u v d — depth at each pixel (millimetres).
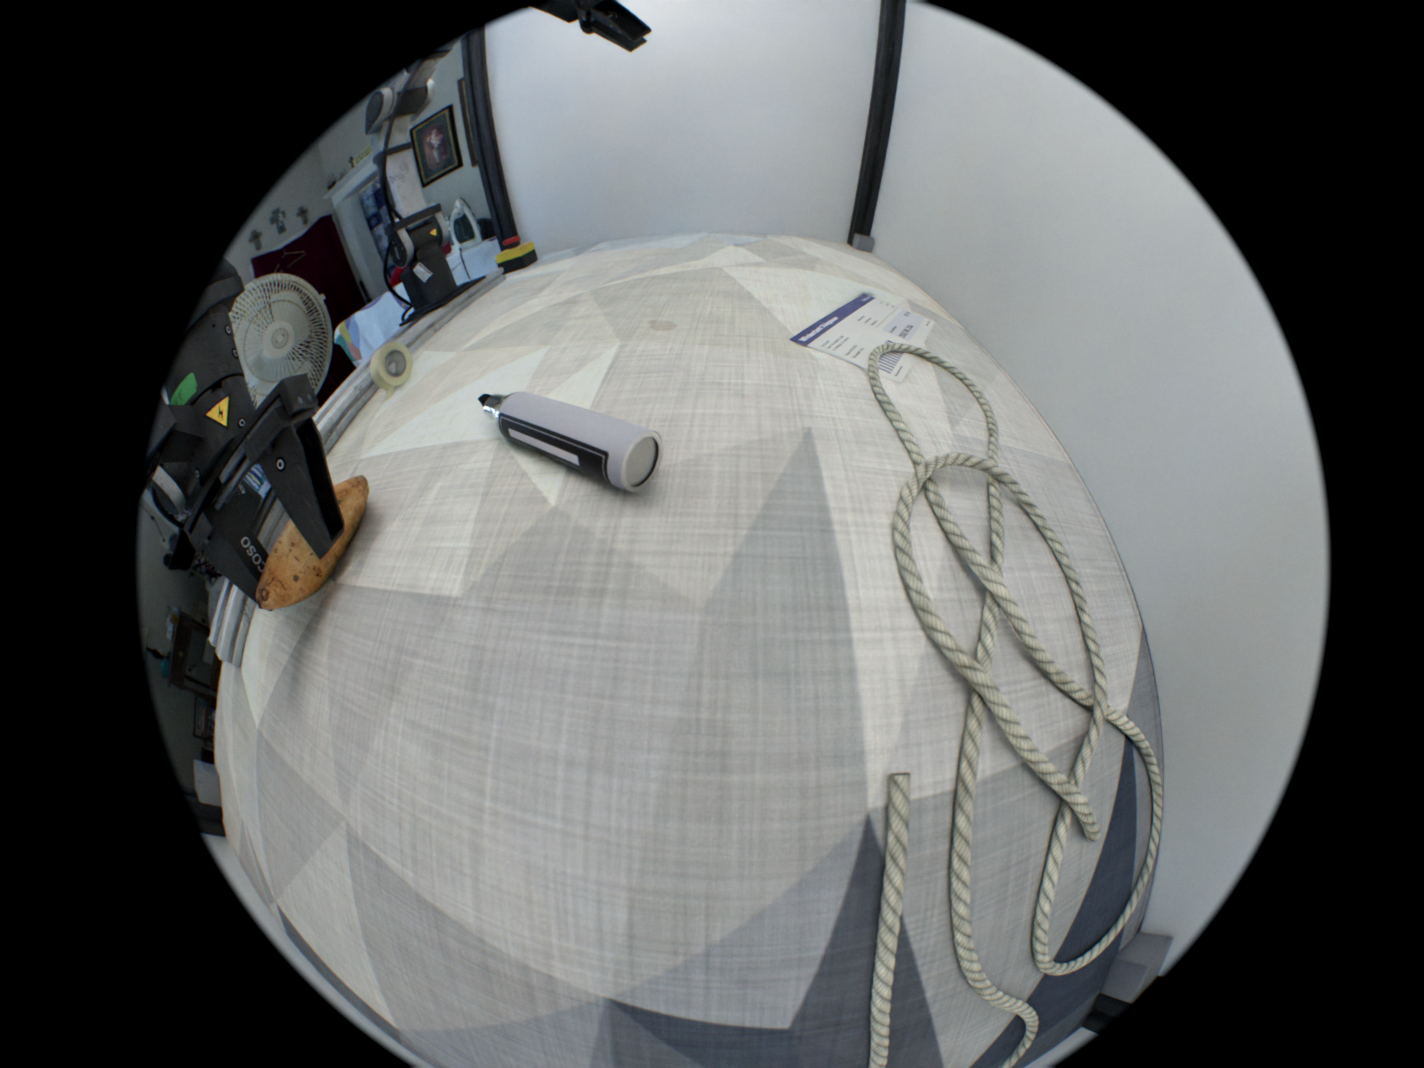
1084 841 69
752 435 173
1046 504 162
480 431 180
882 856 84
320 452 89
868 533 145
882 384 207
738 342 226
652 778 98
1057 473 179
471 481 159
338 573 127
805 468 163
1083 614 120
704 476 158
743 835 90
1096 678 99
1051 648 118
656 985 57
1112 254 71
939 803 92
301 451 71
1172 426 84
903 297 331
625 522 145
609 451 130
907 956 60
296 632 104
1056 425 200
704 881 81
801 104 235
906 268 394
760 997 55
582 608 126
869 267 410
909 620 126
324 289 725
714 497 152
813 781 98
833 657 119
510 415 146
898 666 117
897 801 88
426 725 97
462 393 208
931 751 101
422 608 122
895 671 116
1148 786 71
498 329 274
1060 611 127
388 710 97
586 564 135
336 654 104
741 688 114
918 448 164
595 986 53
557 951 60
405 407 210
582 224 483
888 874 76
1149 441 107
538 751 99
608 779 97
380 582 127
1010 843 79
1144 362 91
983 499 159
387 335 830
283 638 100
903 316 285
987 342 268
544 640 119
